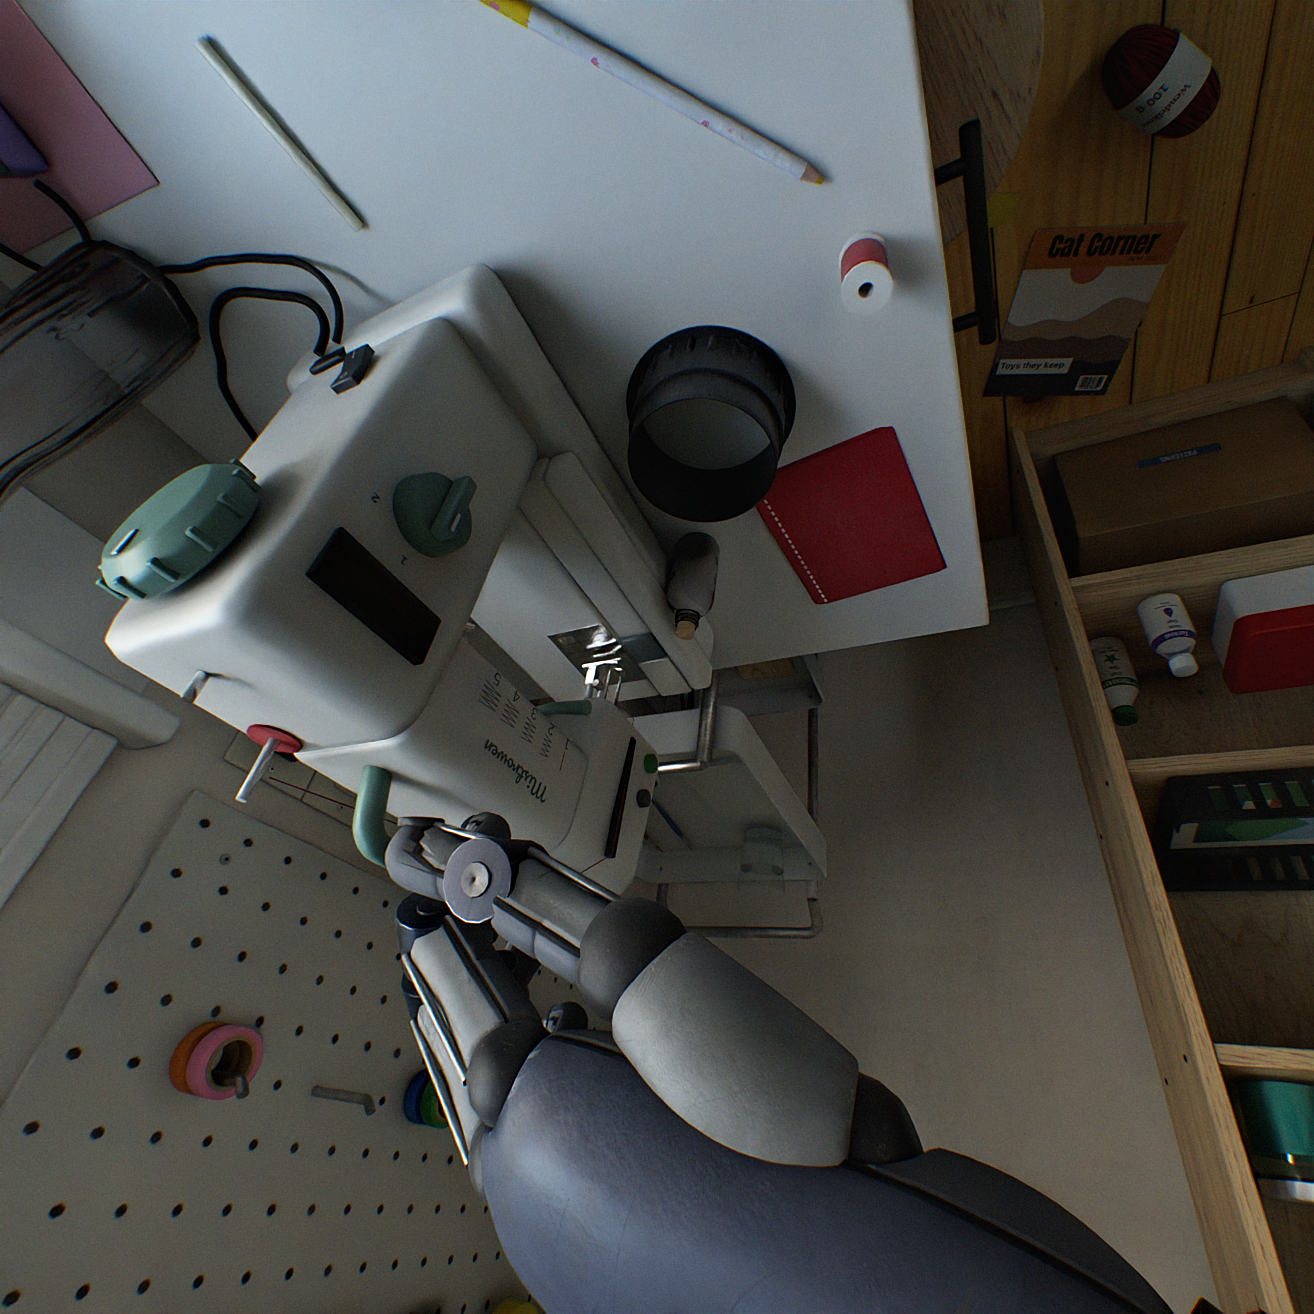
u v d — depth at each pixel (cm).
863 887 117.9
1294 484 96.8
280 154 38.0
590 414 49.2
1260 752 77.9
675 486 49.8
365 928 65.9
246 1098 53.6
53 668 44.4
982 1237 8.4
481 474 40.0
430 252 41.3
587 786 47.7
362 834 35.3
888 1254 8.4
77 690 45.5
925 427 46.5
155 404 53.7
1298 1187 61.1
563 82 33.7
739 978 11.3
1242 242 97.6
